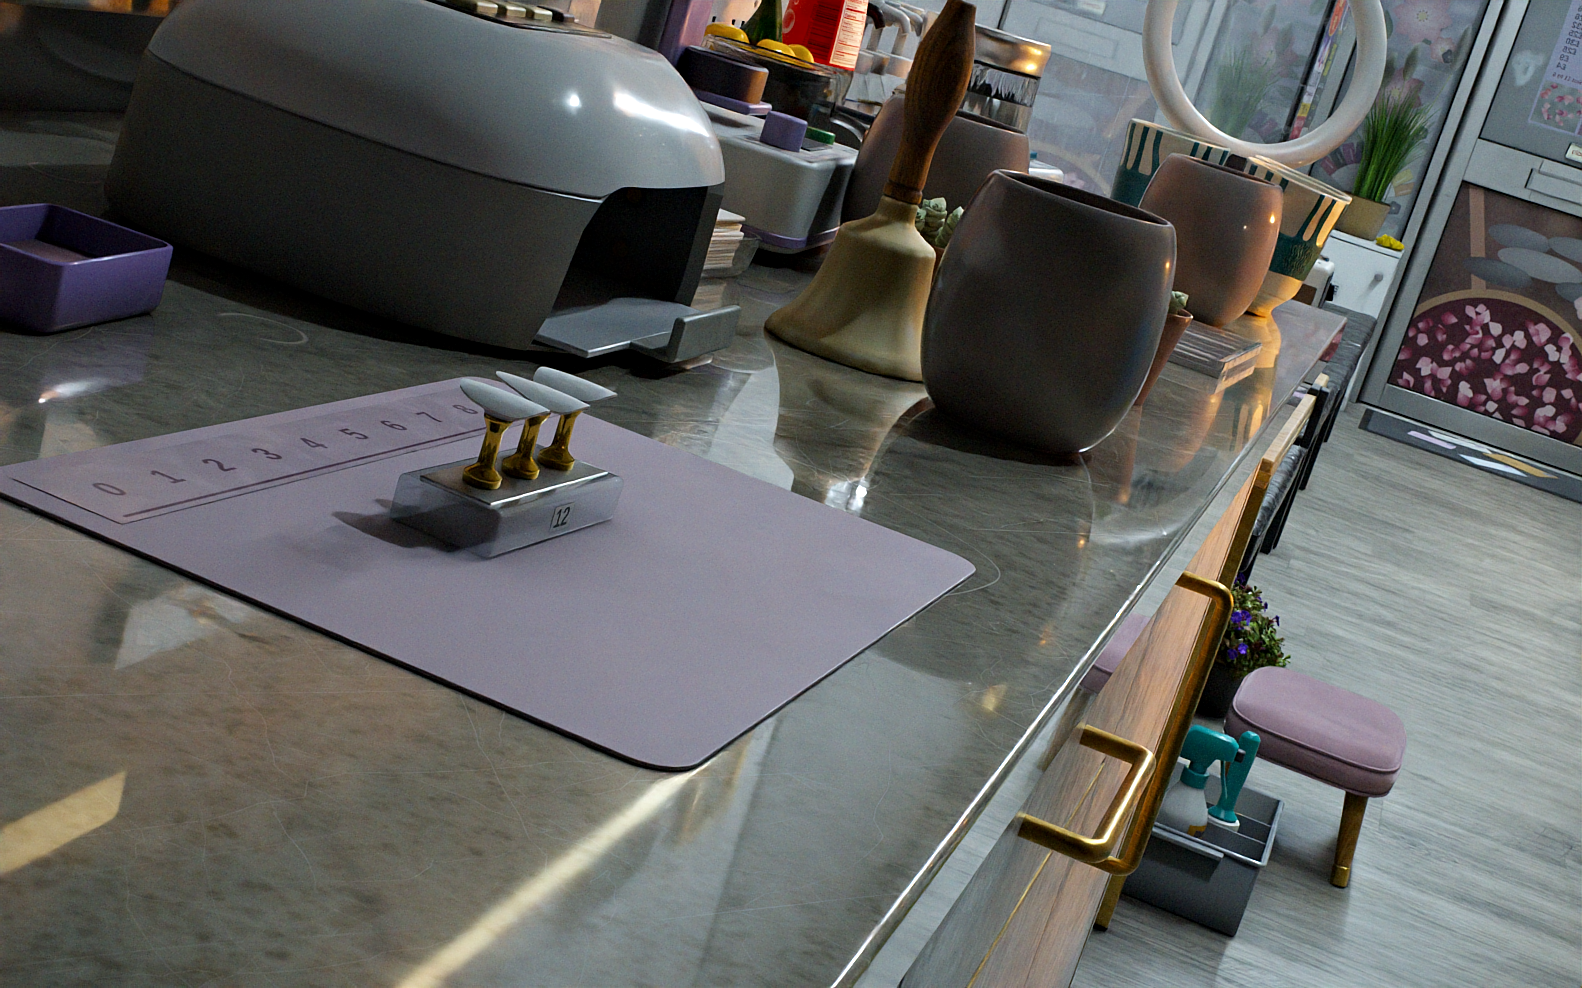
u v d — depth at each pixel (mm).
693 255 933
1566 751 4429
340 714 443
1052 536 774
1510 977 3135
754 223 1169
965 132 1183
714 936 397
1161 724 1850
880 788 492
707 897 412
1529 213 8298
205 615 473
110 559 488
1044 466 886
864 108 1760
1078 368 886
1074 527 797
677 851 428
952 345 900
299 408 649
